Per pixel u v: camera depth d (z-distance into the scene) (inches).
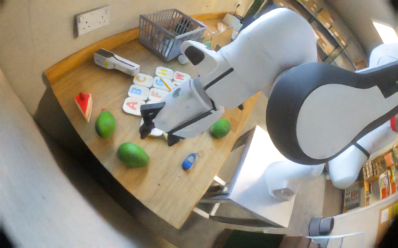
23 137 8.21
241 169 21.51
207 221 46.26
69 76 18.43
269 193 20.83
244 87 7.62
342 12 57.35
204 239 41.85
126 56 25.12
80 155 40.23
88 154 42.64
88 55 20.52
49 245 2.58
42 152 12.00
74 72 19.15
